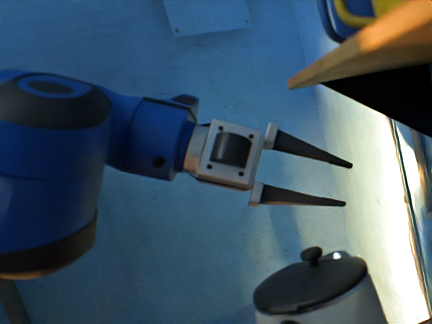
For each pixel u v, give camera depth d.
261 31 1.253
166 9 1.149
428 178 0.706
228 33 1.217
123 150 0.449
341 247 1.423
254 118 1.269
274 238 1.328
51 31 1.053
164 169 0.468
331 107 1.177
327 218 1.393
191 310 1.249
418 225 0.803
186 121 0.489
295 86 0.529
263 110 1.277
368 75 0.567
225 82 1.227
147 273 1.193
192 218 1.226
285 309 0.381
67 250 0.395
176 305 1.231
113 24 1.104
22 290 1.080
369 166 0.993
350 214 1.304
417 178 0.749
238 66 1.237
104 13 1.093
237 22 1.224
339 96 1.073
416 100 0.599
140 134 0.449
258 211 1.300
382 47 0.263
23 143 0.343
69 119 0.361
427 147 0.678
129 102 0.460
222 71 1.221
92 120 0.379
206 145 0.490
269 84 1.277
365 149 0.987
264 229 1.313
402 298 1.025
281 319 0.390
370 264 1.234
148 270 1.193
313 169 1.358
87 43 1.085
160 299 1.213
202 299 1.259
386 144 0.849
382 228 1.027
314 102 1.338
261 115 1.276
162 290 1.212
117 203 1.146
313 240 1.381
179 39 1.168
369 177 1.016
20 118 0.340
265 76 1.270
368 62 0.363
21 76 0.370
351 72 0.457
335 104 1.129
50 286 1.103
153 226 1.187
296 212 1.349
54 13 1.052
